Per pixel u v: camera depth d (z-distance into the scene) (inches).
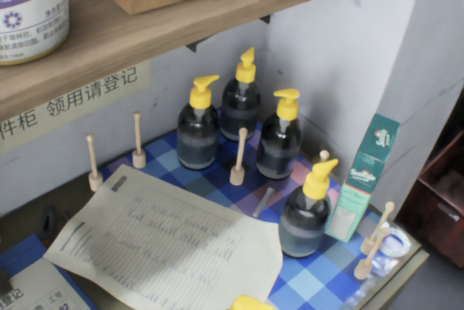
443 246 71.34
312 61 31.38
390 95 29.36
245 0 19.45
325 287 25.08
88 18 17.51
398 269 26.21
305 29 30.54
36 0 13.85
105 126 28.31
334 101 31.48
